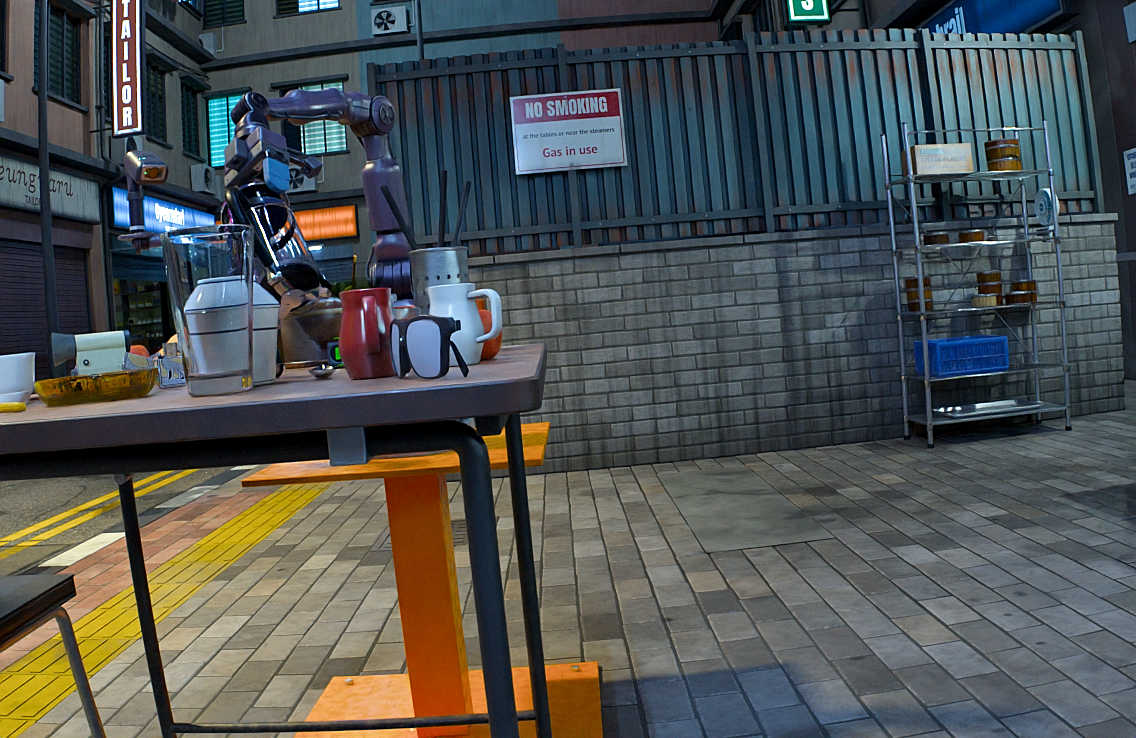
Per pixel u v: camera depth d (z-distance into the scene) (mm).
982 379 4826
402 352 805
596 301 4754
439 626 1735
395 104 4789
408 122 4796
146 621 1422
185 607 2761
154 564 3344
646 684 1967
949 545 2752
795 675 1926
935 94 4807
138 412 701
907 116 4863
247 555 3434
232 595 2886
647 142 4854
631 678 2012
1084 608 2043
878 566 2633
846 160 4865
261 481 1520
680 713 1801
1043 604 2123
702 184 4852
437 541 1728
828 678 1887
